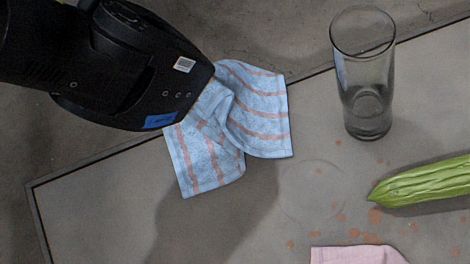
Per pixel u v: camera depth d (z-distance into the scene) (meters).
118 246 0.671
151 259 0.667
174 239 0.676
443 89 0.748
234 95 0.626
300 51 1.774
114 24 0.497
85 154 1.648
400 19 1.820
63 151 1.650
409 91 0.746
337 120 0.730
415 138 0.725
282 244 0.677
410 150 0.720
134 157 0.708
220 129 0.655
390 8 1.833
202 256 0.670
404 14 1.826
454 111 0.738
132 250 0.670
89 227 0.678
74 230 0.676
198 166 0.701
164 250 0.671
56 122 1.679
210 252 0.672
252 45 1.777
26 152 1.646
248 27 1.798
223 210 0.689
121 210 0.686
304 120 0.729
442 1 1.846
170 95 0.564
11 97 1.703
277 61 1.760
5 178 1.619
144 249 0.671
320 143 0.720
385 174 0.709
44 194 0.690
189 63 0.554
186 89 0.577
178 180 0.695
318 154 0.715
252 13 1.815
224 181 0.695
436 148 0.721
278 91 0.731
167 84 0.553
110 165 0.704
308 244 0.678
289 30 1.797
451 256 0.678
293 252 0.675
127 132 1.673
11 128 1.670
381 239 0.682
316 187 0.701
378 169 0.710
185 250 0.672
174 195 0.693
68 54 0.466
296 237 0.680
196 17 1.807
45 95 1.707
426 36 0.774
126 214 0.684
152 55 0.525
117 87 0.515
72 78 0.480
